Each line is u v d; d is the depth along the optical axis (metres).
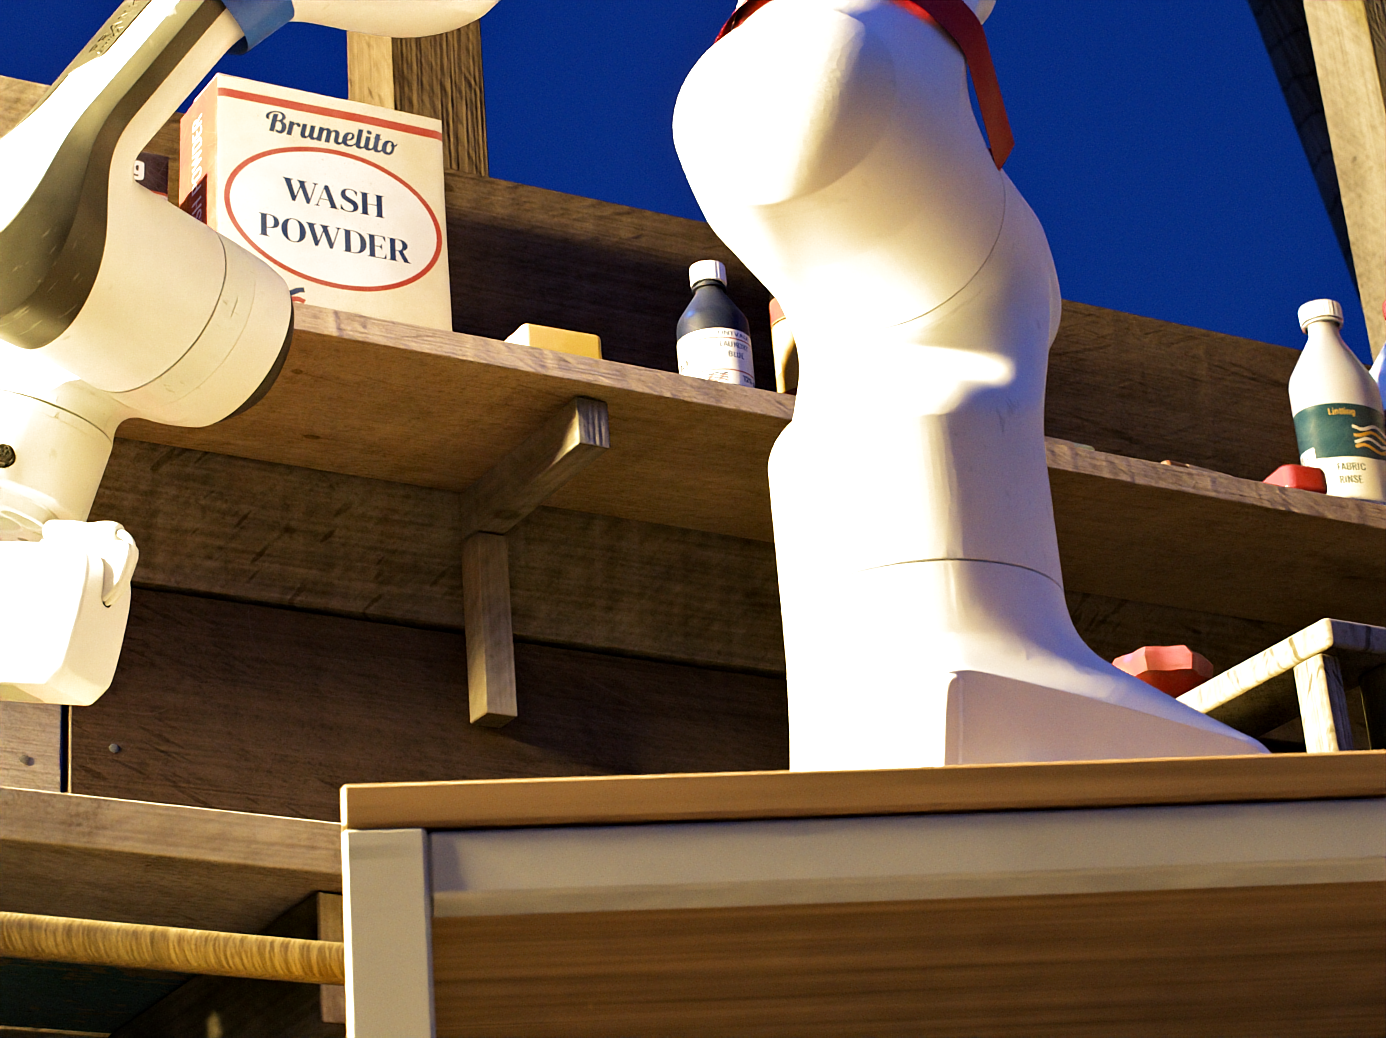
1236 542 2.494
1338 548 2.519
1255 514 2.446
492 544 2.279
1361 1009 1.337
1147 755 1.225
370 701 2.208
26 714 2.078
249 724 2.155
